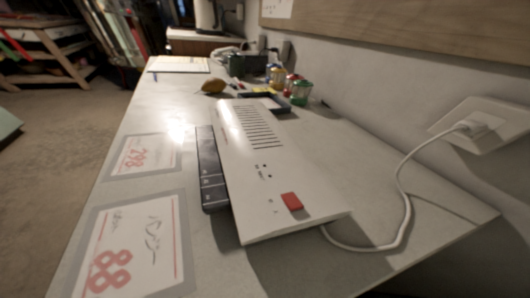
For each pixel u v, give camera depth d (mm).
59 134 1323
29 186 937
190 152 321
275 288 167
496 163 261
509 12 209
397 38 323
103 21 1415
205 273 172
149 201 231
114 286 158
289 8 589
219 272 174
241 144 243
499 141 227
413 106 342
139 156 300
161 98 509
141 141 334
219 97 552
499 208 271
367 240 213
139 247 185
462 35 248
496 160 260
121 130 360
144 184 254
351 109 482
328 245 204
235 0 1075
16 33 1517
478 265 314
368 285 175
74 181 987
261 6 763
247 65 790
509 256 275
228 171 218
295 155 233
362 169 322
